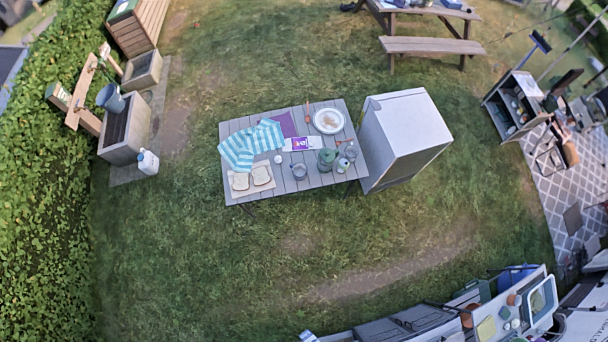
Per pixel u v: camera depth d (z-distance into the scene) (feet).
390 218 7.046
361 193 7.292
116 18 6.820
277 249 6.730
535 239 6.709
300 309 6.179
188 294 6.184
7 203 2.823
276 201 7.154
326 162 4.510
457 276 6.404
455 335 3.715
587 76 10.900
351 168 5.076
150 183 7.281
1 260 2.460
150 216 6.902
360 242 6.816
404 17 10.391
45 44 4.131
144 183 7.276
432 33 10.039
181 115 8.147
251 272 6.476
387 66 8.872
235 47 9.264
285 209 7.097
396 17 10.337
